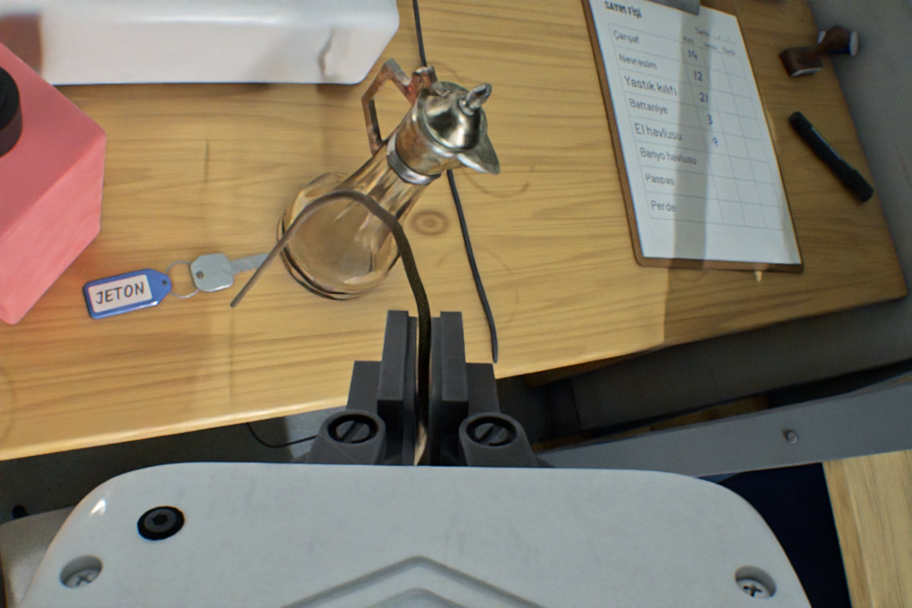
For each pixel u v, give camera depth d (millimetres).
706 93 689
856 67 807
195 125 464
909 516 436
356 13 437
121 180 434
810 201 730
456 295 515
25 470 1016
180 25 395
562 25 632
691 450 528
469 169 548
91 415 395
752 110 716
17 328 388
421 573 84
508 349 523
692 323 608
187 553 86
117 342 411
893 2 750
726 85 708
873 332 831
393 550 88
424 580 83
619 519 94
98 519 91
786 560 90
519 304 536
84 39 383
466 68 572
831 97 807
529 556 87
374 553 87
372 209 189
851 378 848
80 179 320
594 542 90
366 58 478
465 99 322
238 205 463
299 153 491
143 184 440
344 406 1257
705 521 94
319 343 464
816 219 727
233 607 79
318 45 449
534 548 88
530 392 1424
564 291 557
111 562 85
